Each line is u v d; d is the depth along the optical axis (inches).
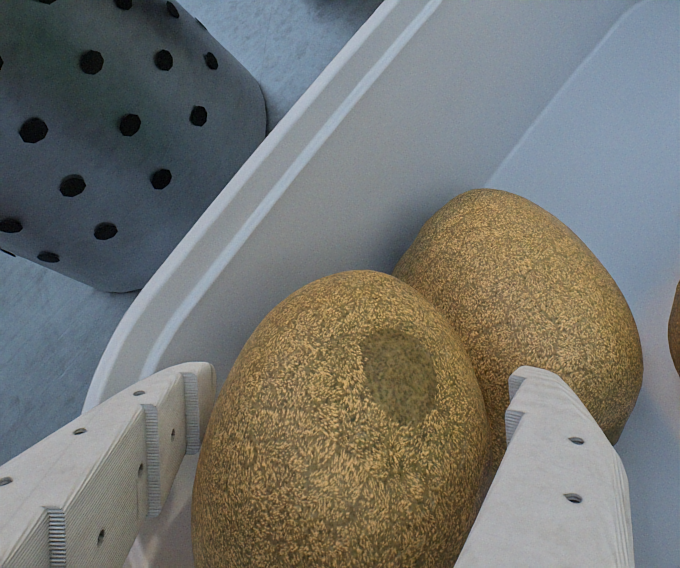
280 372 3.05
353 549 2.59
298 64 9.01
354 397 2.94
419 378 3.09
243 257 4.48
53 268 7.28
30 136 5.74
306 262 4.94
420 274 4.63
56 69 5.78
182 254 4.24
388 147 5.18
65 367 7.55
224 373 4.62
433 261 4.58
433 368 3.18
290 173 4.61
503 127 6.21
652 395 4.70
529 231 4.48
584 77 6.62
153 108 6.67
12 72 5.48
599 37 6.75
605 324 3.96
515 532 2.19
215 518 2.85
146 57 6.65
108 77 6.21
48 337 7.97
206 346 4.46
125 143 6.44
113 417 3.08
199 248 4.29
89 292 8.13
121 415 3.09
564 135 6.32
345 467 2.75
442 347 3.34
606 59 6.63
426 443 2.91
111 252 6.99
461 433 3.03
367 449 2.80
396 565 2.62
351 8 9.25
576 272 4.20
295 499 2.67
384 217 5.44
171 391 3.39
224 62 8.12
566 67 6.56
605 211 5.68
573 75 6.68
